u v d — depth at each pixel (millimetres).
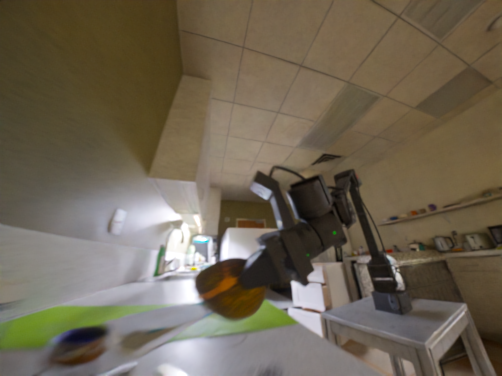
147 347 214
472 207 1907
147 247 1068
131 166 779
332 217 237
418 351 331
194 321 316
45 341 202
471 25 1172
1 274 253
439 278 1461
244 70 1555
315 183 231
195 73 1557
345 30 1260
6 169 269
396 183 2914
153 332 262
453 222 2080
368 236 616
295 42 1344
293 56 1449
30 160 314
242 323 305
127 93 670
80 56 407
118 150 657
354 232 3723
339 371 161
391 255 1565
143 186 940
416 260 1510
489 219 1746
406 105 1965
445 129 2251
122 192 718
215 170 3370
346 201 274
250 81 1662
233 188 4288
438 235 2230
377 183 3287
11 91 262
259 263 165
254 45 1358
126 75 642
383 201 3126
